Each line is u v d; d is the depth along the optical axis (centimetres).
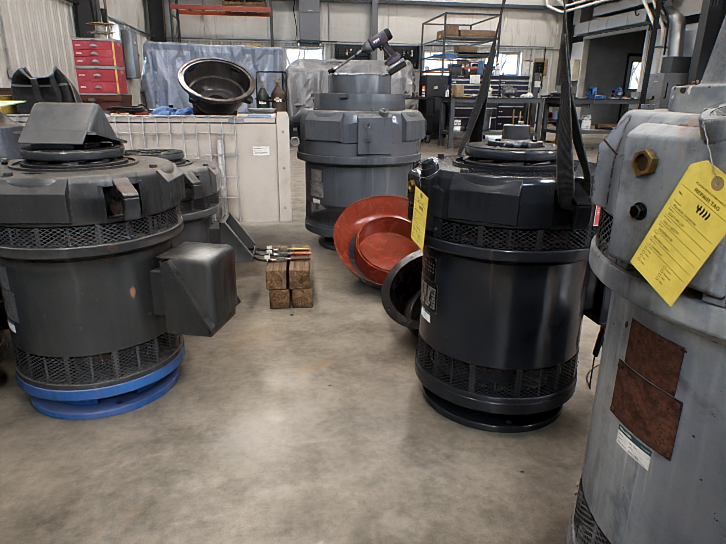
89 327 149.5
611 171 78.3
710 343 66.5
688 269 61.1
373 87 306.9
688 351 69.2
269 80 1067.5
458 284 145.9
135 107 306.8
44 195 132.7
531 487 134.1
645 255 66.8
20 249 137.2
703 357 67.5
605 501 87.0
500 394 150.9
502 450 147.9
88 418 159.2
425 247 157.6
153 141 287.0
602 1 1435.7
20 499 128.1
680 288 62.4
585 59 1660.0
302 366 191.8
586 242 136.2
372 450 147.2
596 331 223.1
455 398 154.5
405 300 226.3
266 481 135.0
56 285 144.2
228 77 312.2
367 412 164.7
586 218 126.8
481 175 132.4
